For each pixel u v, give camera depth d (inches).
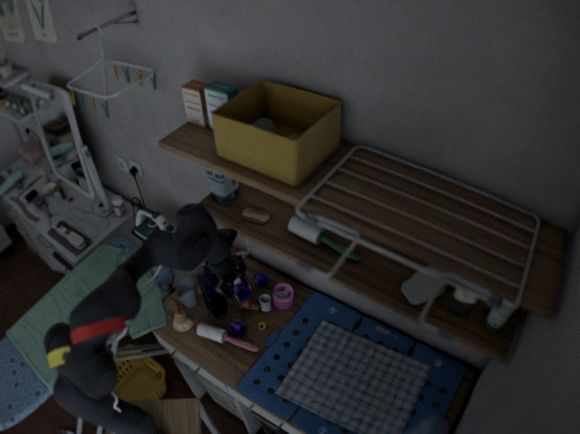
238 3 39.10
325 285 62.62
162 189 74.45
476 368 53.57
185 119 57.10
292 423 49.16
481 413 37.51
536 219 33.79
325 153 39.92
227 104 39.69
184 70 50.60
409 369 53.65
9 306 101.92
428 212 35.14
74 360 31.31
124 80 59.95
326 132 38.27
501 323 38.55
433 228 33.78
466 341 39.24
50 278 109.58
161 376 85.63
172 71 52.07
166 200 76.20
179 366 72.65
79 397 32.56
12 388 50.68
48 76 76.05
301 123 43.46
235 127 37.29
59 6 57.59
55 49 67.26
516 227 33.51
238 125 36.88
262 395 52.04
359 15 32.92
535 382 24.90
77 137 70.90
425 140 37.39
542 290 28.57
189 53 48.05
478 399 43.52
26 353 55.14
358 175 38.29
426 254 31.82
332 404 50.74
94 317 32.03
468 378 52.15
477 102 31.72
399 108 36.90
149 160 70.72
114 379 32.51
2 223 120.40
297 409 50.80
